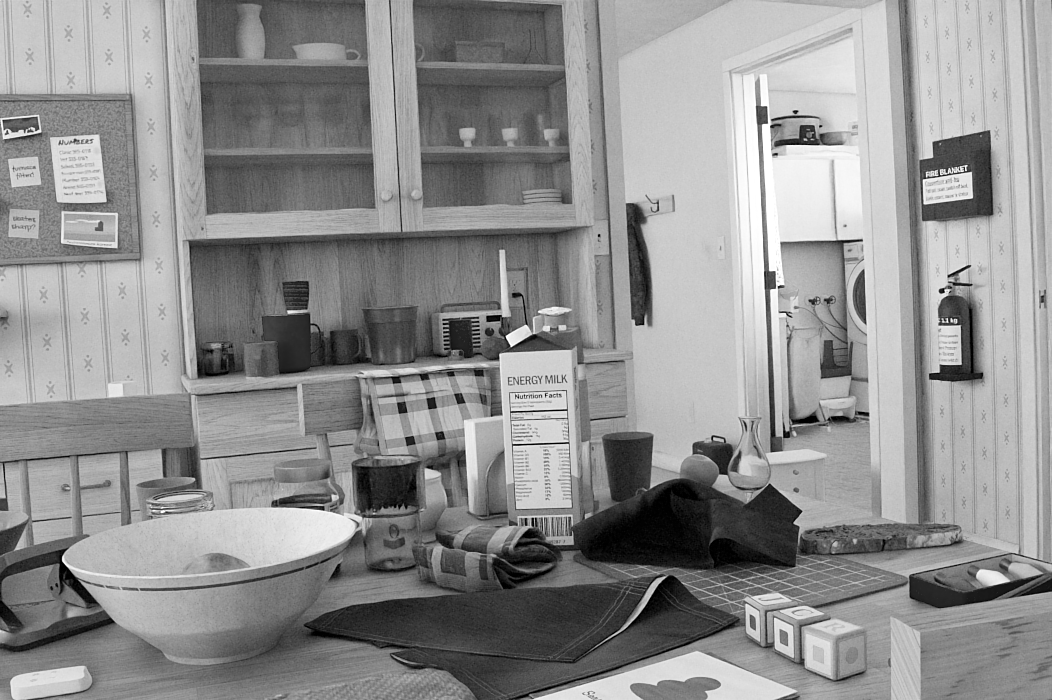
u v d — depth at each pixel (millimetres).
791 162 7000
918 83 3750
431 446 1635
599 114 3344
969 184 3457
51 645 907
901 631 365
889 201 3807
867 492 4870
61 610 968
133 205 2830
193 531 991
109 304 2829
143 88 2843
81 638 925
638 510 1115
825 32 4214
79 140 2778
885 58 3763
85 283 2804
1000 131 3402
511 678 779
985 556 1035
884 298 3872
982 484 3589
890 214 3807
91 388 2818
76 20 2773
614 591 921
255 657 859
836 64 6455
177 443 1522
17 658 874
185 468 2915
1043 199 3302
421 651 850
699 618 891
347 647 876
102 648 895
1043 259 3309
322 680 800
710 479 1472
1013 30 3297
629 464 1402
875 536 1094
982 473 3586
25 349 2753
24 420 1472
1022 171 3313
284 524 998
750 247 4972
